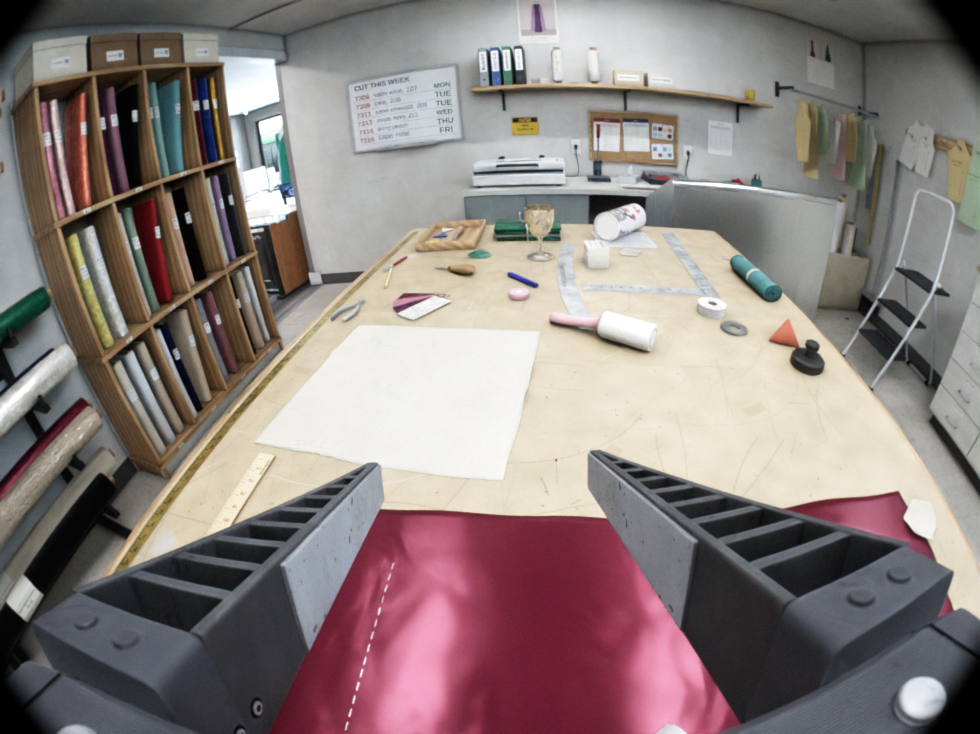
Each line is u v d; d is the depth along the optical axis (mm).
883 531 348
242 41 2183
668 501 97
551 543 441
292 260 3741
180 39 1392
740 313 873
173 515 479
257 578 59
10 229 925
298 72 2819
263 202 5266
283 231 3554
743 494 459
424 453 575
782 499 438
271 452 596
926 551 294
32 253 1079
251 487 526
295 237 3728
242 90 4445
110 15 987
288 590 67
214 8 1558
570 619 360
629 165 2943
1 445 930
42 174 894
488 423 627
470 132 2999
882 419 515
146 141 1445
